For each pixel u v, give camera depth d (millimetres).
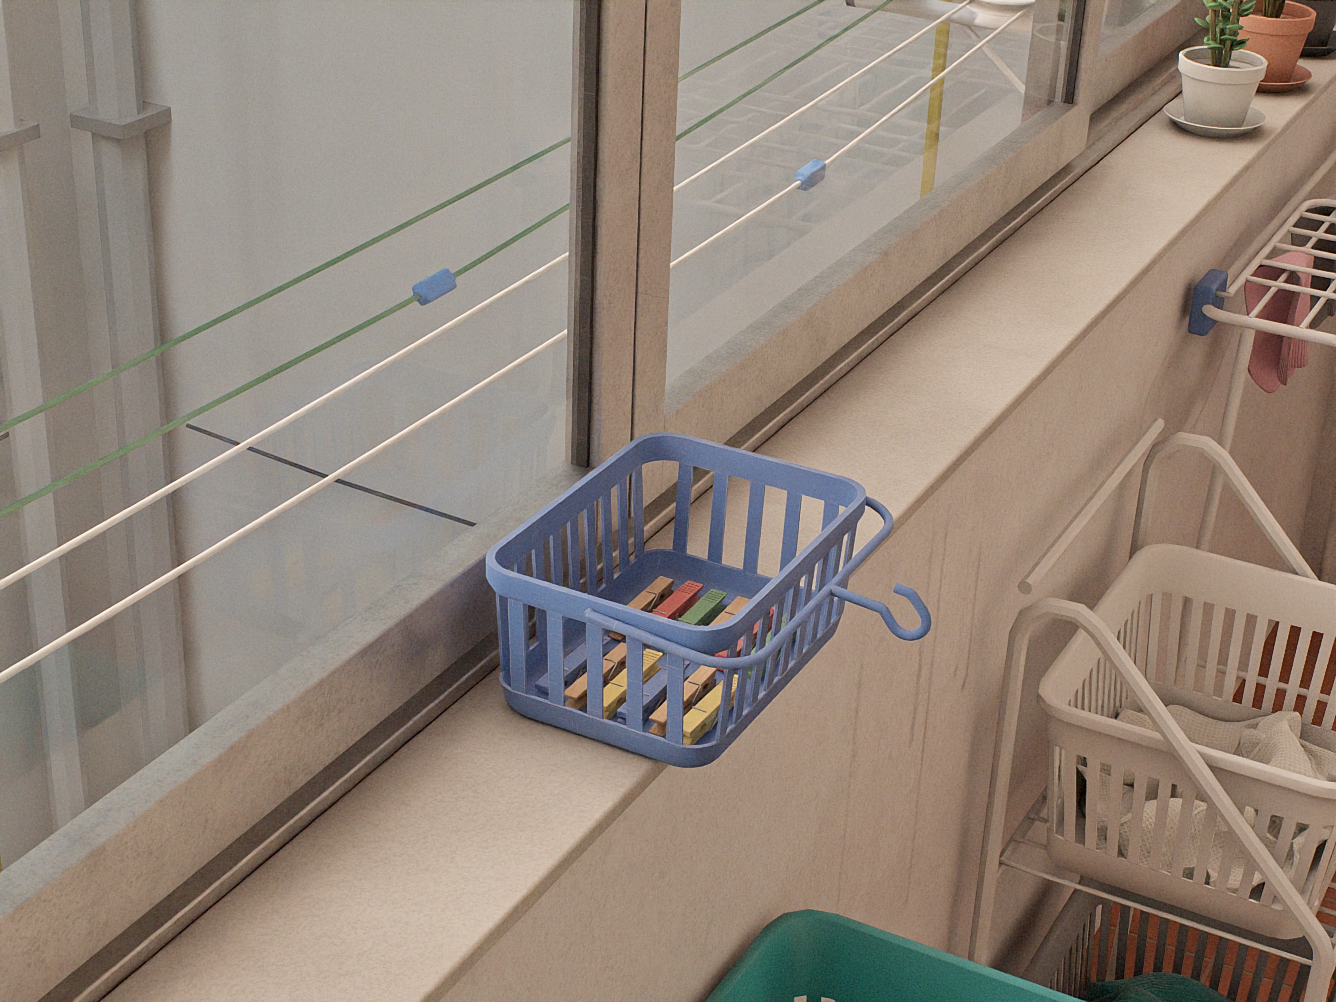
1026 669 2122
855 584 1599
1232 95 2402
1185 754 1897
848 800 1714
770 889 1599
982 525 1859
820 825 1666
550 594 1261
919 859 1945
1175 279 2275
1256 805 1924
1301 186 2774
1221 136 2423
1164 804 1972
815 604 1282
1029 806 2280
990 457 1829
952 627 1855
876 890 1847
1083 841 2108
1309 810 1900
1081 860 2049
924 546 1726
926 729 1861
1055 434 1999
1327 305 2671
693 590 1443
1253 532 3107
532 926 1241
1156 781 2123
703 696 1349
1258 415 2909
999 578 1950
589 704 1289
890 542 1647
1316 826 1907
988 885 2055
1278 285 2330
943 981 1555
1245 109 2424
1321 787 1874
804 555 1305
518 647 1296
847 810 1718
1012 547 1963
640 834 1350
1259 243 2478
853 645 1630
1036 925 2457
